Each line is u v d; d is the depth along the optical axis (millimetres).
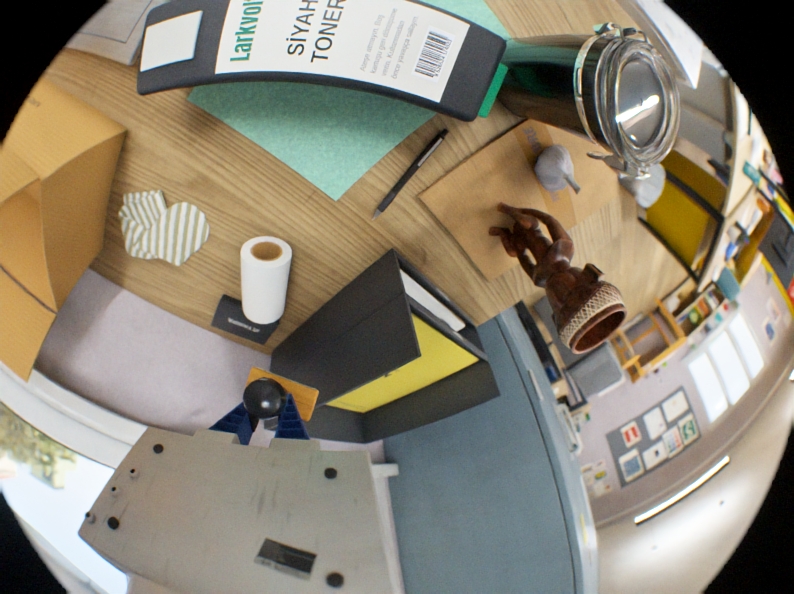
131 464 64
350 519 76
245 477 85
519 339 627
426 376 457
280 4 58
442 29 86
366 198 275
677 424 1603
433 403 472
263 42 79
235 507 69
